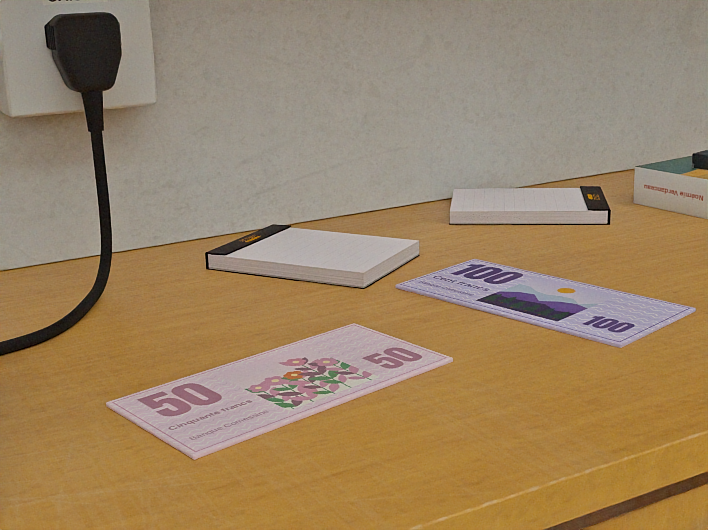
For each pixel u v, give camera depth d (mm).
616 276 573
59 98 576
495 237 664
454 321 511
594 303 524
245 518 334
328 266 579
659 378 433
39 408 426
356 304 542
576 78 809
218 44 661
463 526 335
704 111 885
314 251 611
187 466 371
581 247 634
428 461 368
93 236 651
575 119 818
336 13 696
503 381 436
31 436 400
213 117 671
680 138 878
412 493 346
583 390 423
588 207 688
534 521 350
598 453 369
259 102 684
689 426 387
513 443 379
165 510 341
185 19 647
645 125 855
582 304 523
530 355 463
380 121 732
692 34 857
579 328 489
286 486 354
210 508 341
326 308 538
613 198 760
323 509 338
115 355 482
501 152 790
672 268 584
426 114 750
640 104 847
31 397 437
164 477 363
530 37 778
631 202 745
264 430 394
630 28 824
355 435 391
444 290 554
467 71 758
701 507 401
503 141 789
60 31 546
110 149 643
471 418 401
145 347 491
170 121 658
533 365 452
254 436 392
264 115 688
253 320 524
